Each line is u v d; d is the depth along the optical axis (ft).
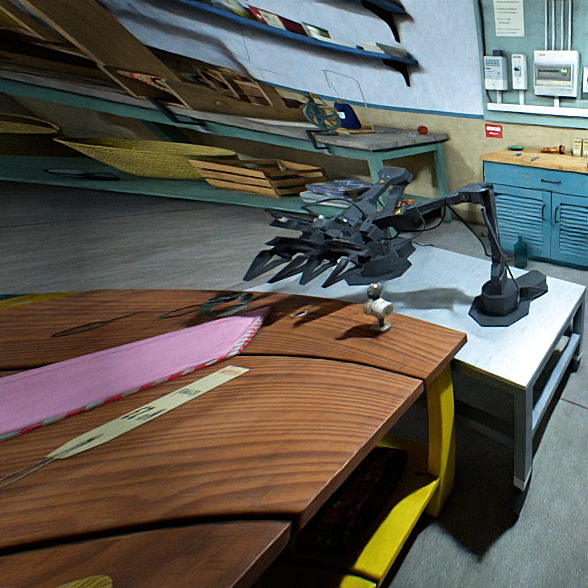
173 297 3.365
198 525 1.957
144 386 2.592
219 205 9.595
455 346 2.592
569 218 6.405
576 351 4.258
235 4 8.191
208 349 2.742
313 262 2.822
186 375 2.621
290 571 2.895
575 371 4.395
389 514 2.935
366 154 6.540
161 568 1.887
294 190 8.614
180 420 2.365
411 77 8.021
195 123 7.310
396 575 3.034
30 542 2.112
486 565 2.979
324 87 9.004
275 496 1.935
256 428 2.211
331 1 7.995
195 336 2.875
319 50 8.599
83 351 2.958
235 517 1.939
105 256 7.413
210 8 8.077
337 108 7.161
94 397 2.573
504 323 3.243
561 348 4.772
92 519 2.098
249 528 1.881
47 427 2.523
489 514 3.144
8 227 8.445
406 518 2.898
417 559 3.055
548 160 6.326
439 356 2.484
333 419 2.147
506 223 6.991
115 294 3.480
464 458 3.452
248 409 2.317
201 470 2.118
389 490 2.940
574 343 3.992
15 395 2.708
